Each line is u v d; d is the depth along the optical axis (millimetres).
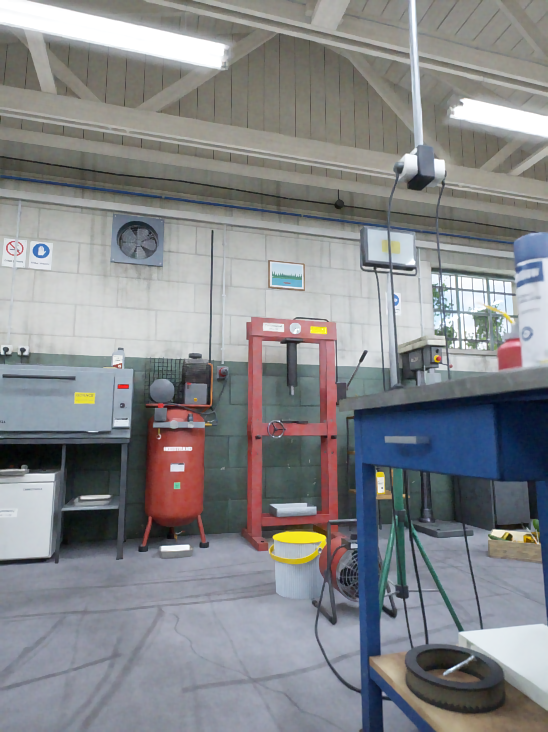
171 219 3861
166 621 1904
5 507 2753
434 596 2198
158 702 1327
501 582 2406
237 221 3972
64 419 2870
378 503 3795
